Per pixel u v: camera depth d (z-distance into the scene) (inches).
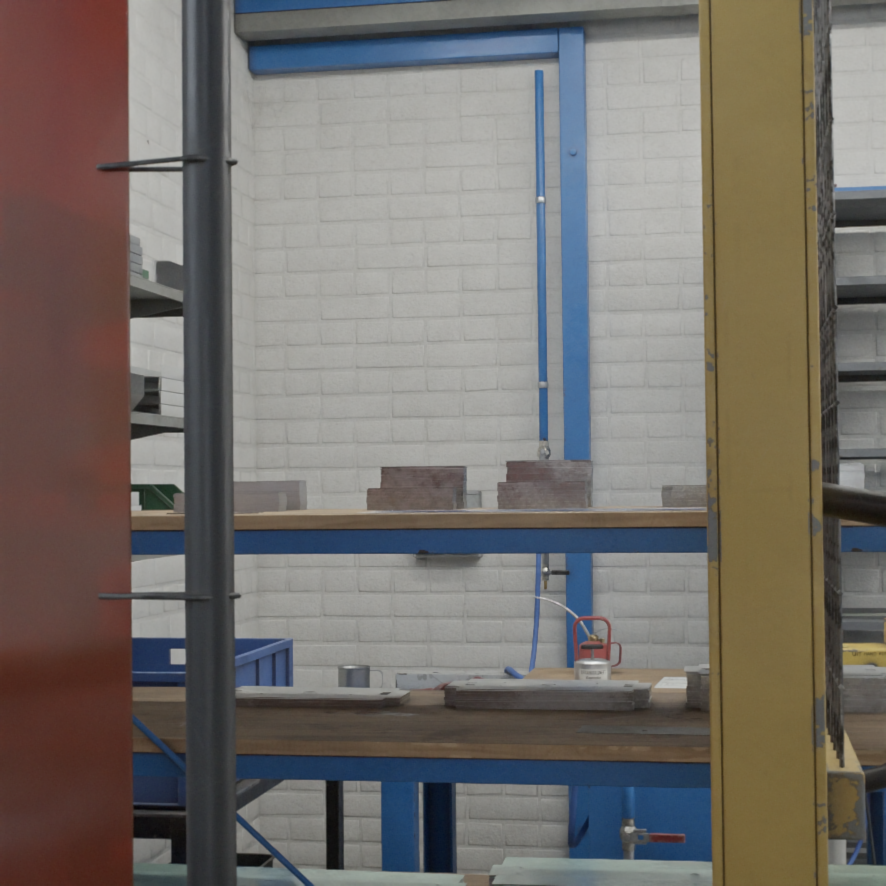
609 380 193.45
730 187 45.91
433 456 196.79
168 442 169.56
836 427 48.23
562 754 75.26
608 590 192.74
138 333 161.43
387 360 198.08
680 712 85.49
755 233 45.76
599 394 193.54
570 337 191.46
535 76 192.86
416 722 82.93
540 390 191.64
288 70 199.61
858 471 86.81
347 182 199.55
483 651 195.09
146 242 164.40
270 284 200.96
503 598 194.84
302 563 199.25
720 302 45.88
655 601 191.71
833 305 48.35
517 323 195.43
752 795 45.36
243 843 192.72
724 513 45.70
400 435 197.56
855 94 189.23
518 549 76.00
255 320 201.13
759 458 45.57
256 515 78.14
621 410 192.99
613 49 194.29
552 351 194.60
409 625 196.78
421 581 196.63
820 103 53.22
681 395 191.93
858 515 45.28
